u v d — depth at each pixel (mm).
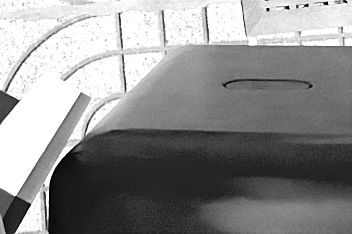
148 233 98
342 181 95
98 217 99
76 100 110
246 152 98
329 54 147
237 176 97
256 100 116
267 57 146
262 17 1408
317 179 95
